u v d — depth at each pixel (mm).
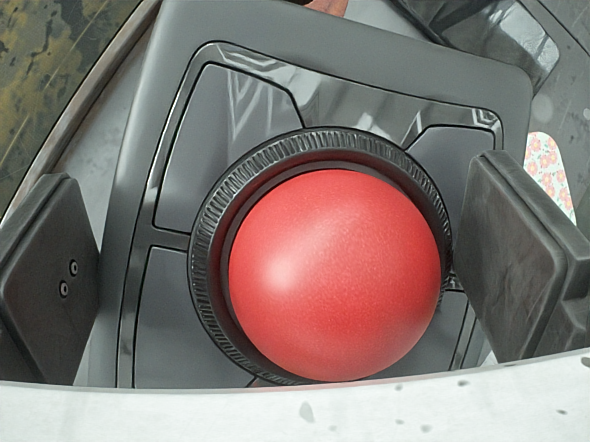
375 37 94
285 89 94
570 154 278
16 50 220
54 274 78
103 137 234
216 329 98
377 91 95
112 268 96
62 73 226
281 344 80
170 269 96
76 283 87
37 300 70
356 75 94
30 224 73
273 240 80
